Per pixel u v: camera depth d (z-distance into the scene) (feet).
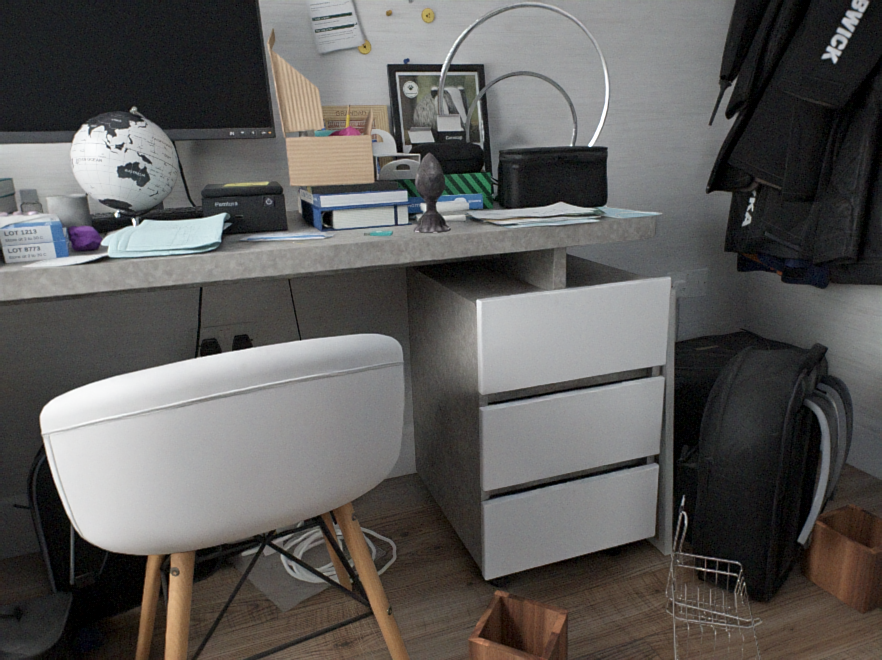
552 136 5.698
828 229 4.495
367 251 3.393
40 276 2.928
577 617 4.197
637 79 5.830
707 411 4.277
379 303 5.562
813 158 4.592
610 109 5.818
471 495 4.286
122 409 2.412
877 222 4.341
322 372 2.673
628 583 4.494
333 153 3.870
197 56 4.222
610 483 4.357
